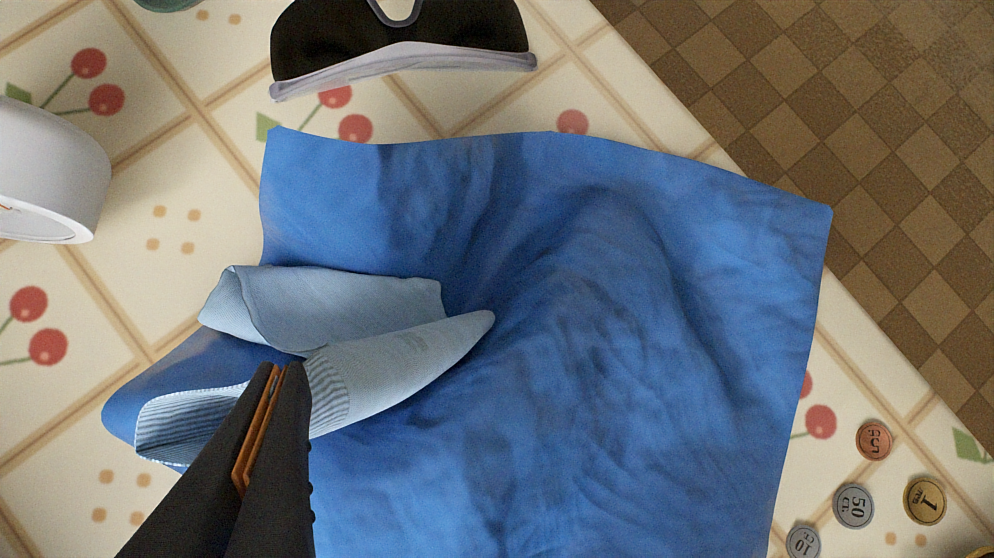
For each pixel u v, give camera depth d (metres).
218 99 0.357
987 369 1.189
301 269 0.302
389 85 0.369
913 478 0.356
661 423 0.322
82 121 0.346
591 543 0.296
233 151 0.352
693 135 0.384
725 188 0.365
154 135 0.349
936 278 1.216
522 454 0.266
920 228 1.234
